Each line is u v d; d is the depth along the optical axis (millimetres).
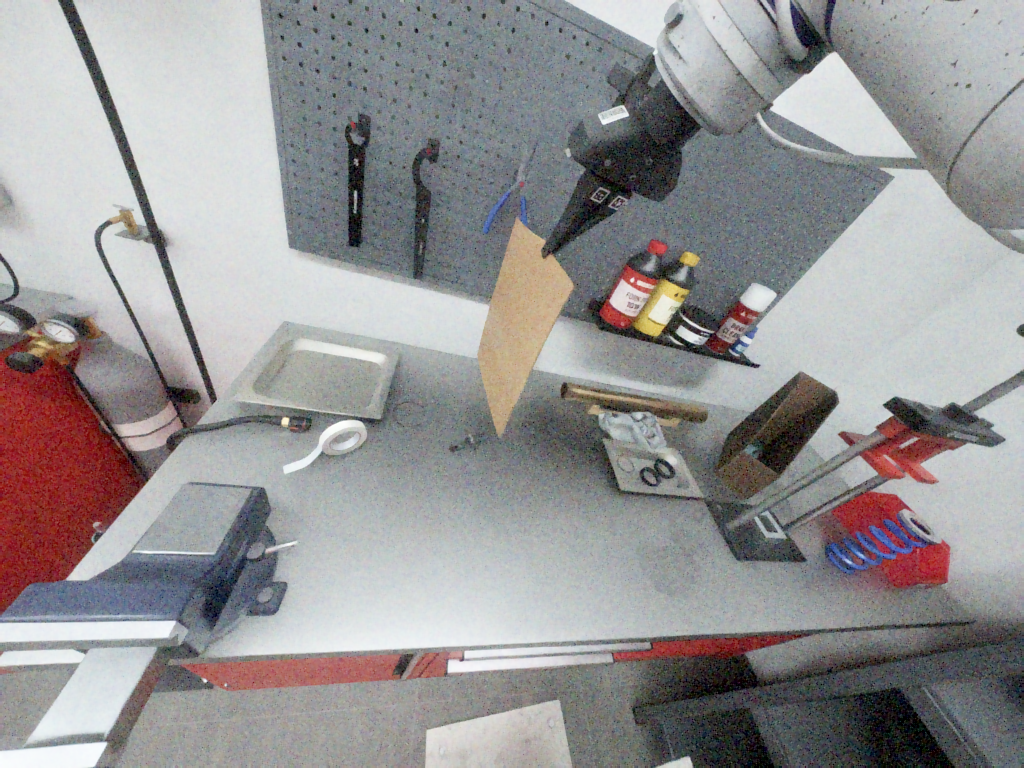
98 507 961
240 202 684
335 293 835
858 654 1065
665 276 779
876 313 1030
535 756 1019
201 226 707
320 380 752
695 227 778
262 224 715
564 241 387
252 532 451
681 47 213
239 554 423
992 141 115
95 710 289
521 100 596
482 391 901
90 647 284
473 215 719
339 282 816
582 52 561
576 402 995
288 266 780
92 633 271
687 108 234
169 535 379
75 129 587
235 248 743
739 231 794
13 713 805
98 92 423
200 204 680
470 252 773
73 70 538
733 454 918
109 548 438
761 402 1281
